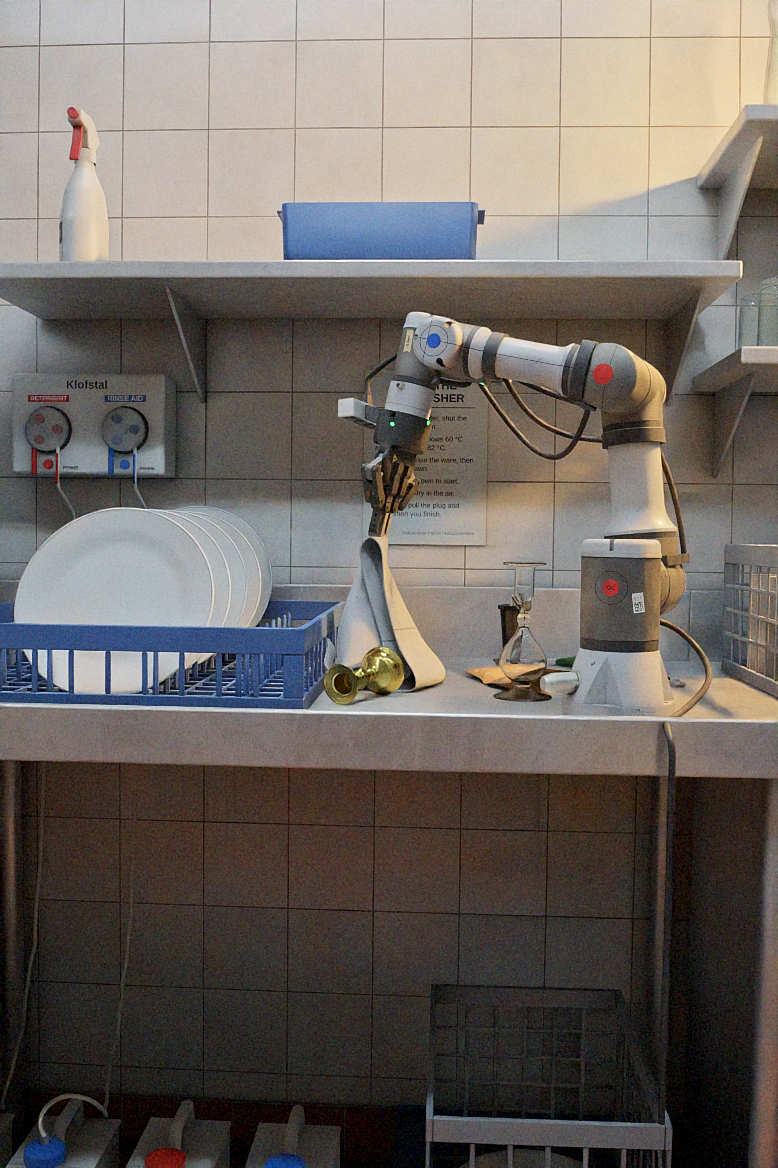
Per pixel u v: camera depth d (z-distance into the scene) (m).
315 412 1.840
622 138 1.795
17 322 1.863
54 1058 1.910
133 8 1.831
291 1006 1.883
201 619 1.312
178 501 1.859
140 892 1.890
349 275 1.529
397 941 1.868
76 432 1.776
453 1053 1.699
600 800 1.839
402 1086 1.877
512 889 1.853
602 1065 1.857
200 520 1.559
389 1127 1.871
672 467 1.811
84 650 1.235
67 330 1.858
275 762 1.155
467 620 1.824
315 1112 1.877
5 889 1.841
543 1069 1.863
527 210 1.808
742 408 1.640
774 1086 1.170
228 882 1.880
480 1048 1.867
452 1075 1.872
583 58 1.793
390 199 1.820
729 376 1.626
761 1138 1.176
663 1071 1.112
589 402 1.241
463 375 1.333
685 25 1.782
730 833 1.560
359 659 1.410
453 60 1.805
